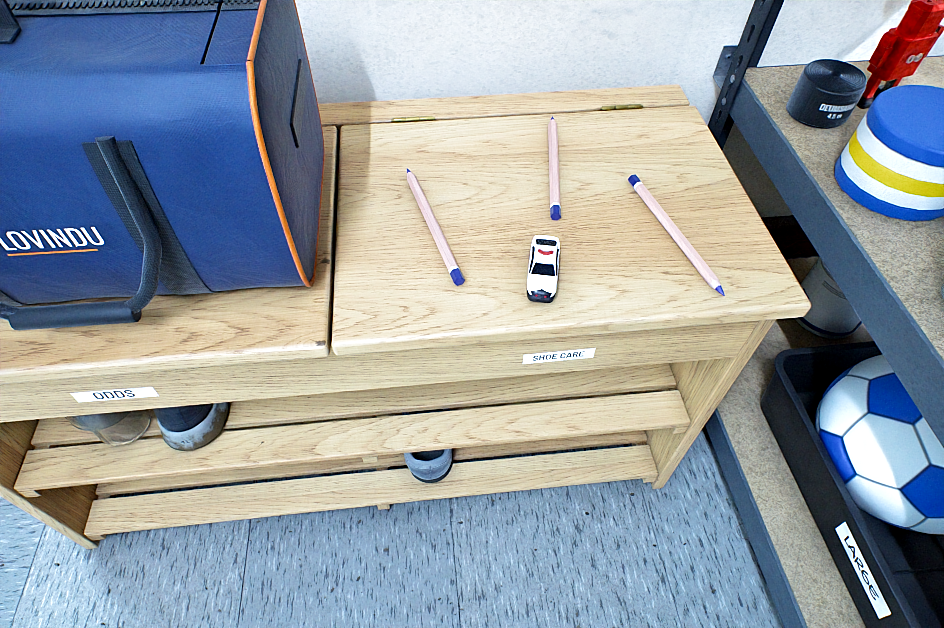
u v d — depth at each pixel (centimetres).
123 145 41.4
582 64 80.2
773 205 105.1
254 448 76.3
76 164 42.2
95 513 88.0
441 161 68.6
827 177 64.4
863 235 59.1
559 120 73.6
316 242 58.3
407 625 83.7
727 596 86.4
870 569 69.3
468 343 54.8
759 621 84.5
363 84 79.0
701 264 57.8
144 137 41.4
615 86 83.3
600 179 66.9
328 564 88.6
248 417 78.9
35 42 42.4
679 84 84.2
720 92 80.5
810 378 88.8
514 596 86.1
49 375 51.9
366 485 90.8
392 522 92.4
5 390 56.6
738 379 93.4
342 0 70.5
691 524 92.6
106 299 55.8
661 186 66.2
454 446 77.2
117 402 60.2
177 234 47.4
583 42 77.8
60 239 46.6
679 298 56.4
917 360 52.2
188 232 47.4
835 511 74.5
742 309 55.8
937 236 59.0
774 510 80.8
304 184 53.4
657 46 79.3
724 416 89.4
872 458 69.2
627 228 62.1
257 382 60.1
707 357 65.6
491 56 77.9
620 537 91.3
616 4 74.4
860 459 70.4
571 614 84.8
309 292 56.5
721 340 63.2
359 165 68.0
